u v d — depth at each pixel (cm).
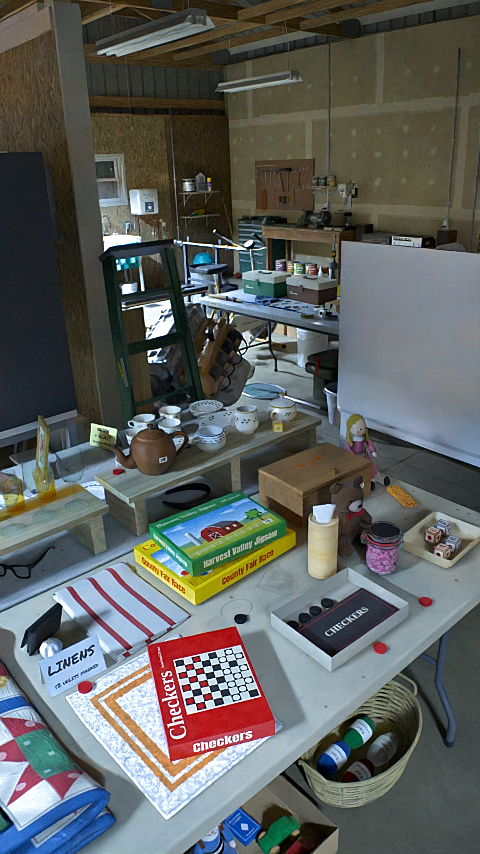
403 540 156.0
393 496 194.0
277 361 577.5
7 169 203.7
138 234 907.0
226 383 404.5
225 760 109.2
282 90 855.5
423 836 165.9
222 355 392.6
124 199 879.3
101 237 307.6
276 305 457.6
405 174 749.5
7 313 217.8
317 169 850.2
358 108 771.8
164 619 144.3
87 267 307.3
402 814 172.3
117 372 321.5
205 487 201.3
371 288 243.3
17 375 226.8
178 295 328.6
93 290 313.0
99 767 108.9
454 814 171.3
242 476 211.0
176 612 146.7
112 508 187.3
